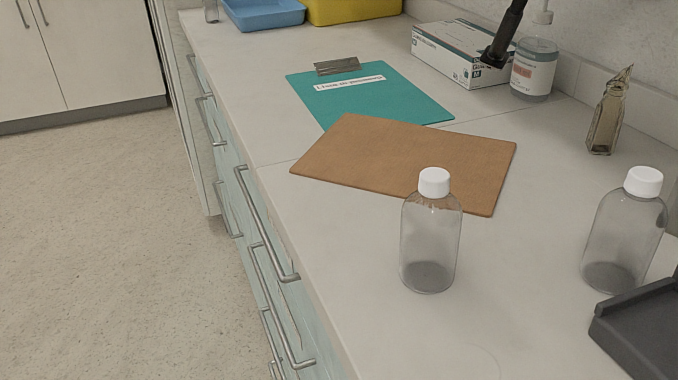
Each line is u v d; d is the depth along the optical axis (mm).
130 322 1706
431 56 1083
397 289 545
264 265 1163
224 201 1923
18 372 1553
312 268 577
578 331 490
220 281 1855
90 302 1790
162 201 2301
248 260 1533
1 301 1809
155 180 2454
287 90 1014
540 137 815
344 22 1388
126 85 2945
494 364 462
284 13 1353
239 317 1707
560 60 943
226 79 1075
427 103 932
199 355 1583
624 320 461
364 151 788
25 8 2571
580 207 656
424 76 1050
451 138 814
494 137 821
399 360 469
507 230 622
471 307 520
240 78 1077
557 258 577
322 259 589
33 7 2582
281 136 849
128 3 2729
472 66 954
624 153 765
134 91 2979
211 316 1715
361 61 1138
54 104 2856
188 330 1668
